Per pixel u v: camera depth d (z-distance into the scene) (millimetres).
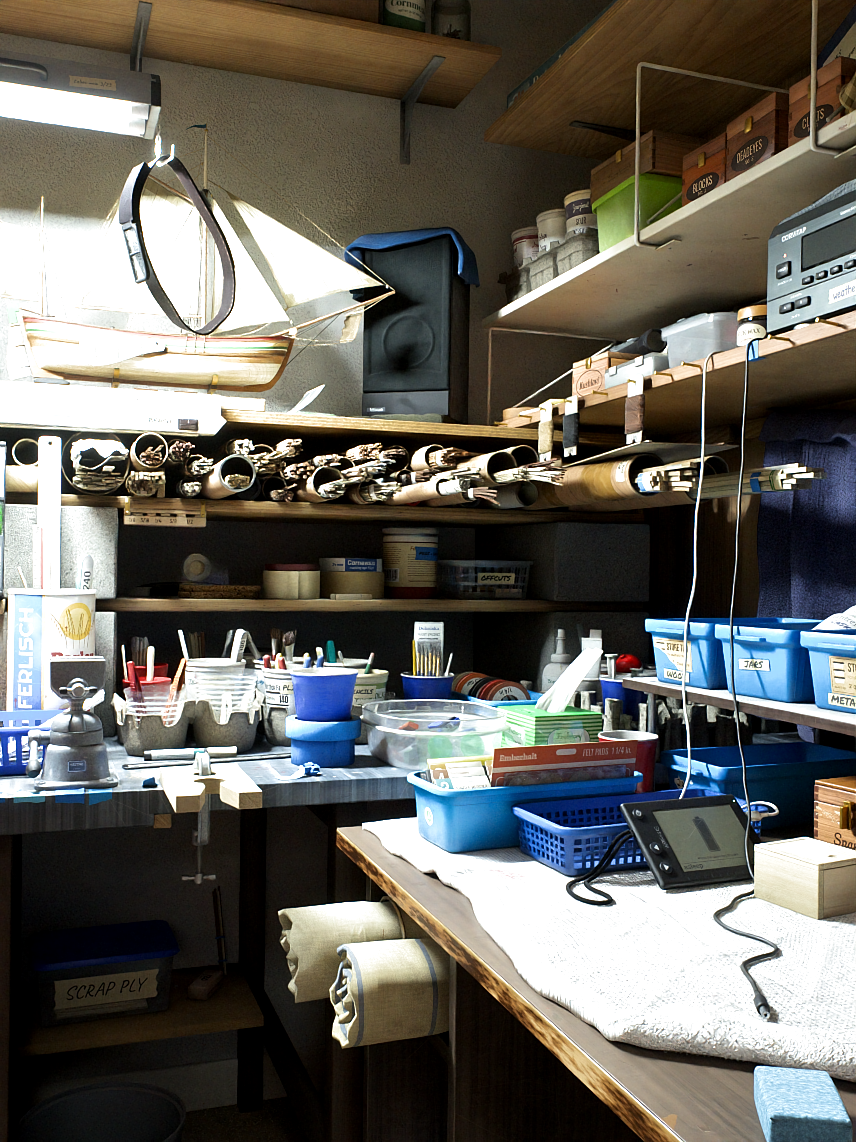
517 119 2086
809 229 1295
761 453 1927
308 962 1152
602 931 925
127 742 1502
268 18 1904
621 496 1595
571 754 1232
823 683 1168
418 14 2003
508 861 1154
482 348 2295
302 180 2163
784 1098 603
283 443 1746
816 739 1533
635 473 1566
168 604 1718
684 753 1418
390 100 2223
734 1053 690
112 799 1265
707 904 1013
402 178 2233
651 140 1646
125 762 1454
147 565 2066
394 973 1054
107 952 1856
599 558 1946
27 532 1621
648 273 1782
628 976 830
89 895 2034
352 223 2198
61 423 1630
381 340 2032
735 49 1796
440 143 2261
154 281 1469
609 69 1873
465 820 1179
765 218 1499
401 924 1194
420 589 1951
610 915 977
